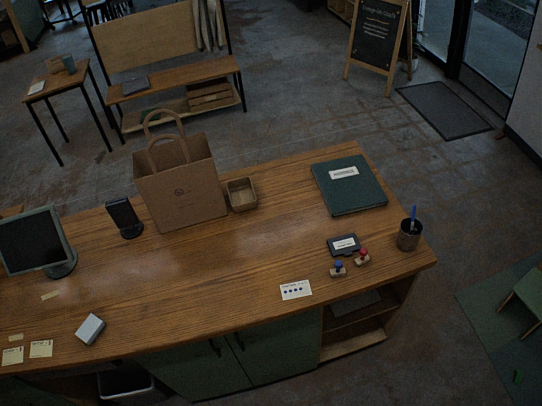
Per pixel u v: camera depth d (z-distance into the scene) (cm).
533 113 249.5
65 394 133.4
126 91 298.3
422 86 350.7
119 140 331.7
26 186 300.9
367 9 314.0
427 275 208.5
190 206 125.5
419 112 320.2
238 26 500.0
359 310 148.0
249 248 123.3
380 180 139.4
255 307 108.0
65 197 284.8
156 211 122.1
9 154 342.4
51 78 276.8
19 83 477.0
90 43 539.2
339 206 129.4
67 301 113.0
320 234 124.6
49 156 328.7
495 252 212.5
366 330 178.2
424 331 184.6
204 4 276.5
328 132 309.8
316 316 121.8
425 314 191.5
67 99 407.6
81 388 149.7
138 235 130.8
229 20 522.3
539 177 252.4
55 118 318.1
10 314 109.4
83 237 132.5
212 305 109.6
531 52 229.6
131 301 112.2
